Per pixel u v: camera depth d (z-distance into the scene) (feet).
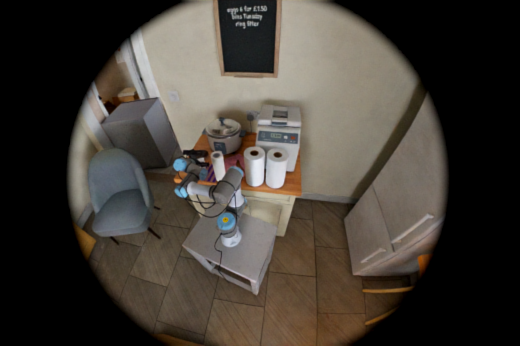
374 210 4.159
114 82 9.856
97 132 5.873
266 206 4.063
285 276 4.918
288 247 5.517
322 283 4.752
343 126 4.286
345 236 5.730
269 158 2.918
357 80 3.395
